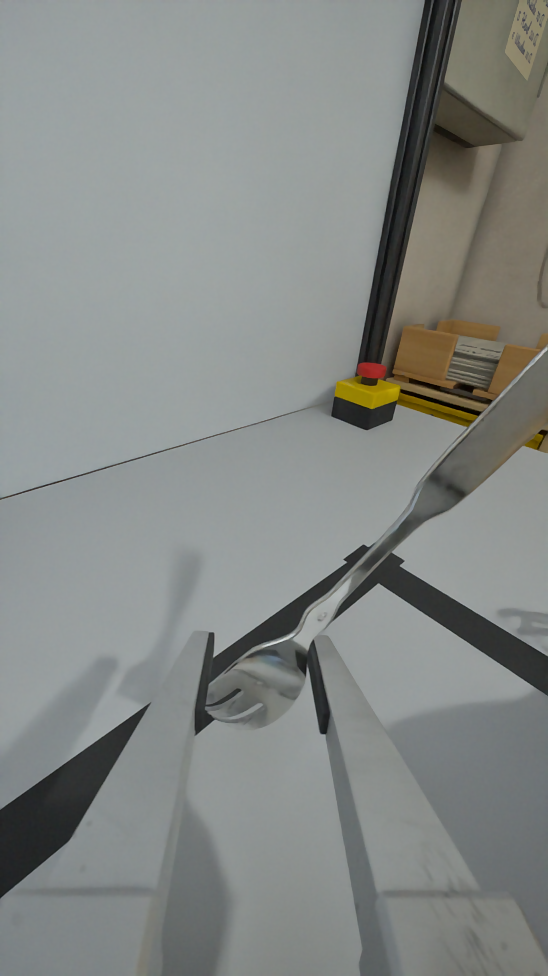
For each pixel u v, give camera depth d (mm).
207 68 300
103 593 255
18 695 196
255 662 119
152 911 57
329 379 592
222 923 133
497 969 53
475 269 982
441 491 107
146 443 419
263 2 306
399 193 493
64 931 54
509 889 144
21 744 177
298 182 401
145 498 354
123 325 346
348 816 80
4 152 246
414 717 197
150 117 290
